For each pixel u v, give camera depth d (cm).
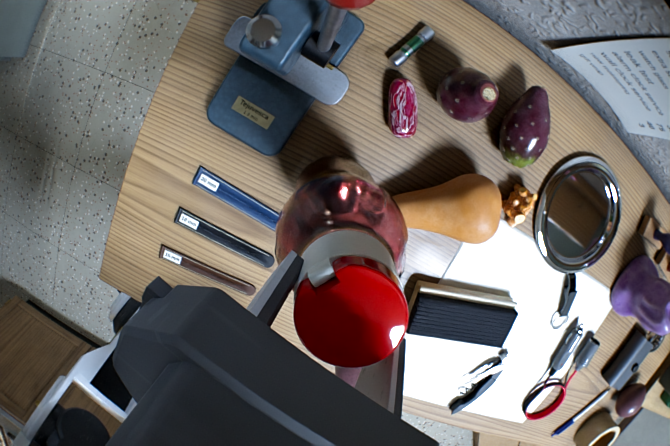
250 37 17.7
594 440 46.9
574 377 46.4
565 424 50.1
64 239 136.1
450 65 31.9
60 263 140.3
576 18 20.5
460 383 45.7
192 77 32.7
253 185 36.7
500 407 47.8
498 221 31.7
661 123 23.0
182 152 35.4
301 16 19.8
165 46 109.6
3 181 126.1
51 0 98.1
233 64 31.3
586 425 50.6
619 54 19.8
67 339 138.4
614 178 34.2
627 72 21.2
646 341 40.5
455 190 31.7
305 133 34.8
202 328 9.1
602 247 37.4
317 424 9.1
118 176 126.5
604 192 35.7
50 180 126.6
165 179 36.4
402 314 14.0
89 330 152.8
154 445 6.5
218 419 7.9
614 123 33.0
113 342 58.3
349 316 14.0
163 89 33.1
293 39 20.3
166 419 7.1
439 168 35.7
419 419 168.1
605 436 50.2
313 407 9.4
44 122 117.6
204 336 9.0
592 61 24.4
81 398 118.6
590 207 36.5
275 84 31.7
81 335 153.2
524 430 50.5
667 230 37.2
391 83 31.6
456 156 35.2
